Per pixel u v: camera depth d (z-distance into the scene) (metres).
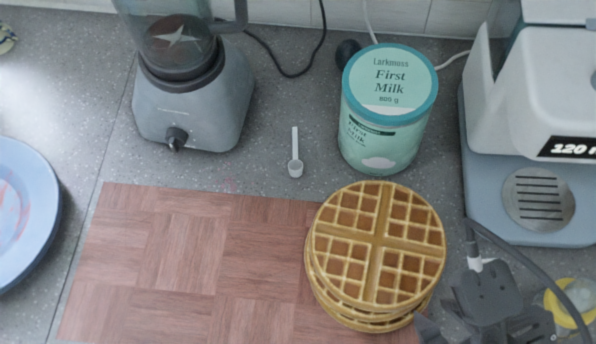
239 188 0.907
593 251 0.852
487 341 0.510
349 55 0.955
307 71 1.008
